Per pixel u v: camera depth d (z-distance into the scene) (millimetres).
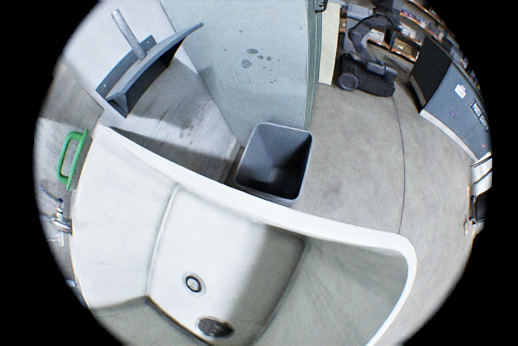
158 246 359
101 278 114
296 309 155
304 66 361
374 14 462
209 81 555
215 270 314
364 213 780
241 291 281
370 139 967
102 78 172
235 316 244
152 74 338
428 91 691
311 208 870
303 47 301
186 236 364
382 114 1033
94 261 117
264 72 436
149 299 263
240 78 495
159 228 377
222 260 324
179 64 429
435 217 546
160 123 459
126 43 185
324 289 125
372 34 1467
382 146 924
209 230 363
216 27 295
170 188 412
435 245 435
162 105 440
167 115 479
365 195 824
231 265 316
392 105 1052
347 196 851
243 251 329
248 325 225
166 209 403
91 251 120
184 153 634
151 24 218
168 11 215
